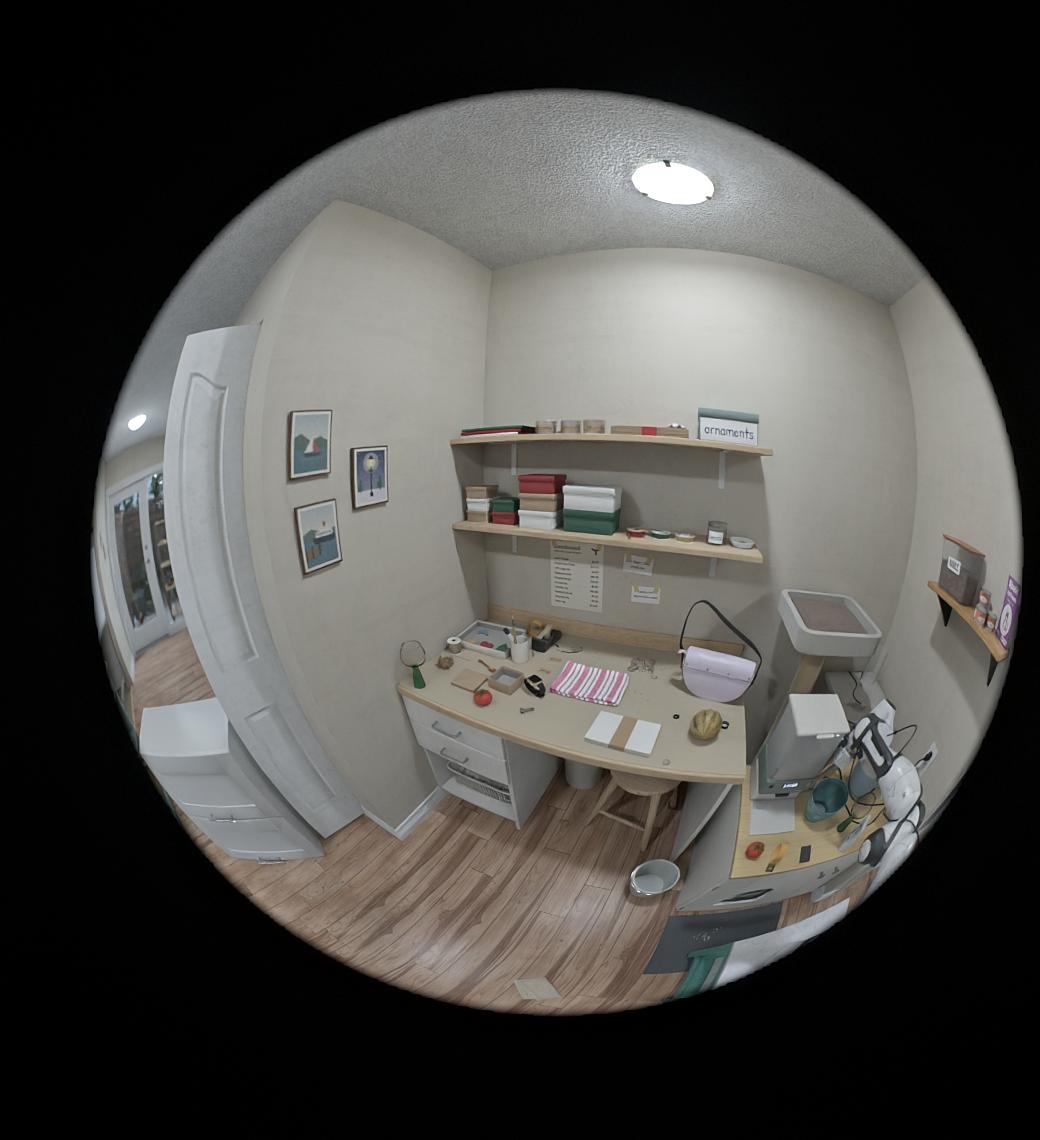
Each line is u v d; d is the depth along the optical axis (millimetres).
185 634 1809
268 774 623
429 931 448
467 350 1164
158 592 1462
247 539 664
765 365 895
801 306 733
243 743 615
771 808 633
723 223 569
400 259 688
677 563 1217
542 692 1035
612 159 342
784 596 973
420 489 1090
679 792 1294
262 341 475
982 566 233
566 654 1300
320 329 560
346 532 823
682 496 1151
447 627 1311
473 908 643
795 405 892
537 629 1493
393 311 770
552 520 1170
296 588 672
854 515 887
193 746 342
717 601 1190
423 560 1150
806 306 721
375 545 934
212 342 332
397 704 1043
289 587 651
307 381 590
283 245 368
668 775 713
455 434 1214
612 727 880
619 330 1061
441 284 910
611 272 986
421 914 538
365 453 827
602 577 1341
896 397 644
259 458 530
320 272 454
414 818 1045
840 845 329
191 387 333
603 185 497
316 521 707
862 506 862
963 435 274
